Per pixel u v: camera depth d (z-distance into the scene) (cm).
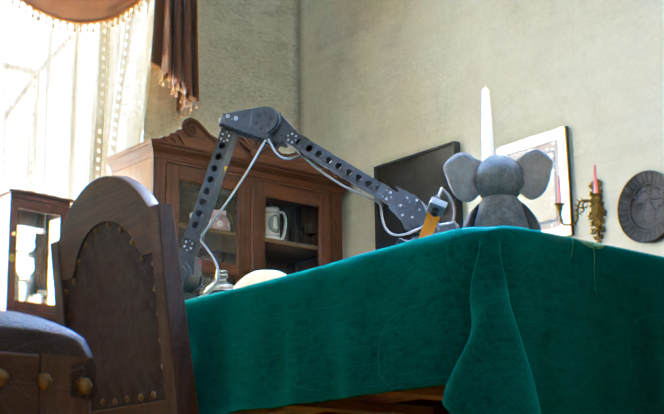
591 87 546.1
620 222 521.0
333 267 218.7
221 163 311.7
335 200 647.0
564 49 560.5
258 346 229.9
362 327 210.2
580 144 546.3
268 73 685.2
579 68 552.6
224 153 312.1
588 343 201.4
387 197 299.4
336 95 672.2
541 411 192.5
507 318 187.7
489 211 227.5
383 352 206.0
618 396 203.6
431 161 607.6
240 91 671.4
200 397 240.8
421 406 336.8
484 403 183.2
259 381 228.5
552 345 196.0
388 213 624.6
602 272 206.9
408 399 325.1
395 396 295.8
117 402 251.3
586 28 552.7
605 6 546.5
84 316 260.2
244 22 681.8
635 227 516.5
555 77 562.1
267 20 691.7
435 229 293.6
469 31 606.0
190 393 236.8
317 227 639.0
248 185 615.6
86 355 95.7
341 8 679.7
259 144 621.5
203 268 590.9
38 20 582.6
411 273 203.7
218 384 238.7
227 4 677.0
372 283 210.6
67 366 94.4
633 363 207.4
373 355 207.5
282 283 228.1
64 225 265.7
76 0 596.1
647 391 208.1
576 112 550.4
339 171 303.8
